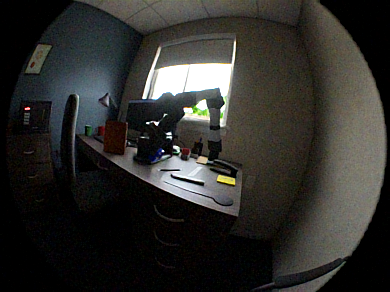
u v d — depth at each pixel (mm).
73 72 644
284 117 754
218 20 863
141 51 1315
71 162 328
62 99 643
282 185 775
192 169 584
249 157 881
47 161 409
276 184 796
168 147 722
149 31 1190
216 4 623
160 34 1180
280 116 767
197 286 362
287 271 267
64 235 292
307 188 592
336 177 303
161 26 1096
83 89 868
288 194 750
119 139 554
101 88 1100
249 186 880
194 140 1049
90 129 820
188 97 426
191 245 336
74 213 582
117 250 497
